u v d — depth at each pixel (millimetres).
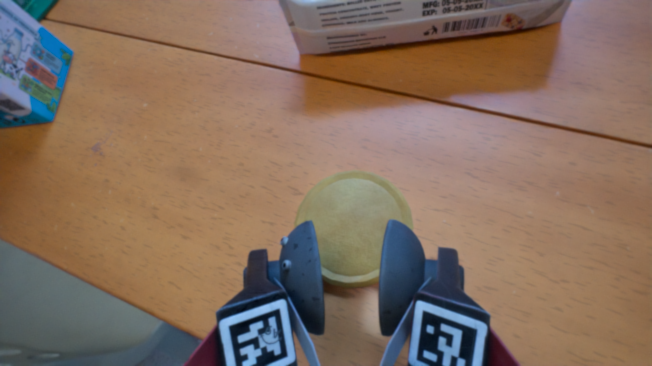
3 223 230
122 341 458
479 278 166
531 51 200
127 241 208
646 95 180
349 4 187
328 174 198
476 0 182
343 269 173
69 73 266
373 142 200
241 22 250
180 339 572
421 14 190
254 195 202
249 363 96
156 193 215
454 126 194
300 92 220
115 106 246
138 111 240
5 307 501
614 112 180
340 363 165
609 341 148
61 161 238
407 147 195
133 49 262
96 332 472
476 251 170
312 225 126
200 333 182
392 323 115
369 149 199
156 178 219
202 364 87
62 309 505
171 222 207
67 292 524
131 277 200
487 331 87
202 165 216
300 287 115
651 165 168
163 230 206
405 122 200
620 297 153
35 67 241
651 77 182
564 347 150
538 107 188
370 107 207
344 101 212
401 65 213
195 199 209
